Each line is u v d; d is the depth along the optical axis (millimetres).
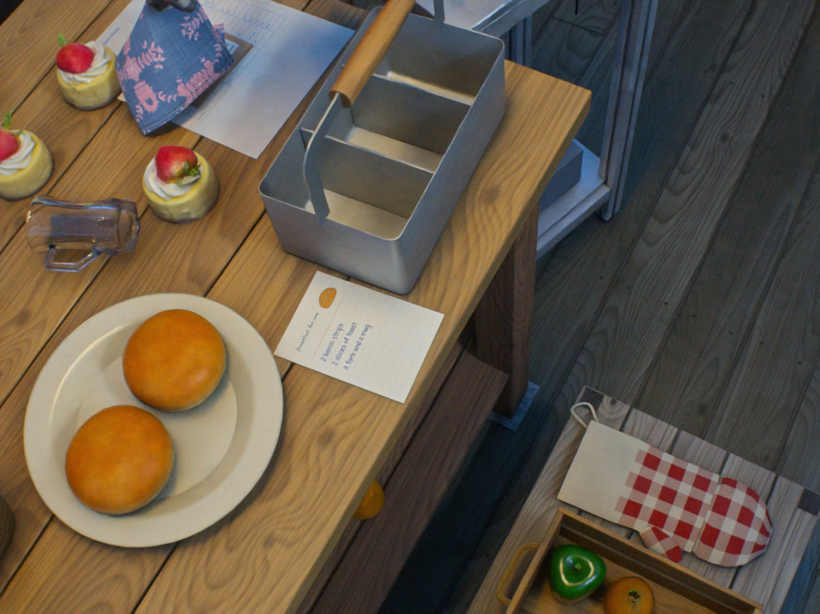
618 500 1360
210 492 845
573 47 2167
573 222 1803
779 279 1853
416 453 1532
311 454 873
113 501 820
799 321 1809
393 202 958
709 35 2151
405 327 921
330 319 932
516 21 1170
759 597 1302
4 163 1002
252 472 849
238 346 908
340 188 983
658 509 1348
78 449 837
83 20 1159
